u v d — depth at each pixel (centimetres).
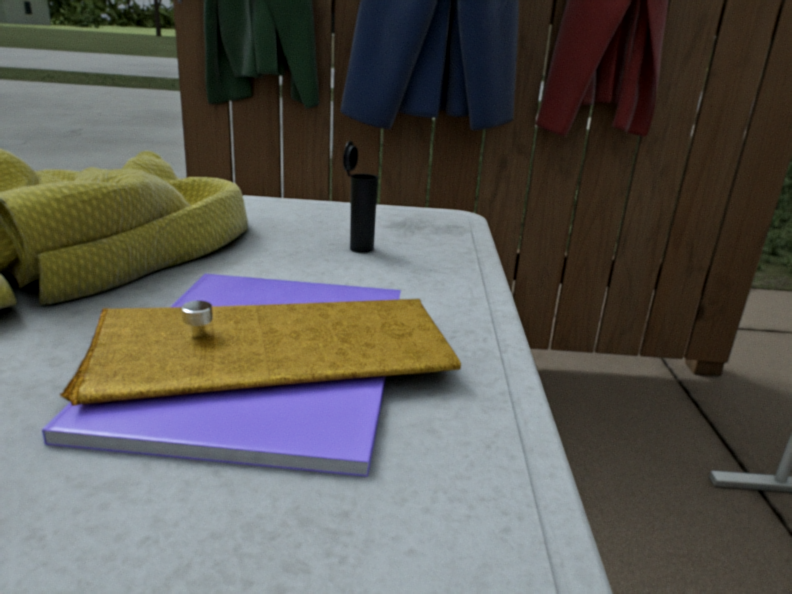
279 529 27.3
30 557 25.1
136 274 51.9
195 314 38.2
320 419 33.6
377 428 34.7
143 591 23.9
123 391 33.4
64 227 45.4
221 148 173.3
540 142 168.7
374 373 37.1
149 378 34.6
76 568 24.7
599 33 144.6
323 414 34.0
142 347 38.0
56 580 24.1
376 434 34.2
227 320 42.0
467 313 50.1
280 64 158.6
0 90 805.2
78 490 28.8
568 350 193.2
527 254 181.4
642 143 167.6
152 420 32.6
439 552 26.6
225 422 32.8
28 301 47.4
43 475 29.6
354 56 149.2
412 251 63.9
